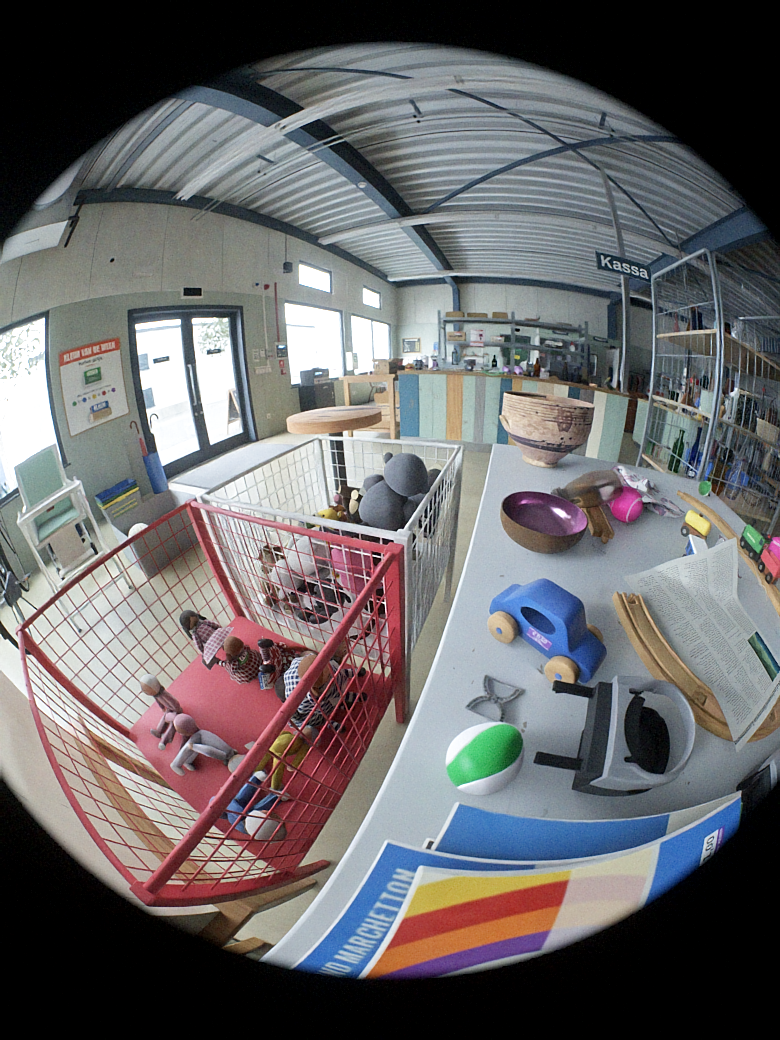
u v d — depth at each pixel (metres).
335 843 0.392
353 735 0.504
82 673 0.673
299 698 0.224
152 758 0.342
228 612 1.193
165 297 2.083
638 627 0.216
